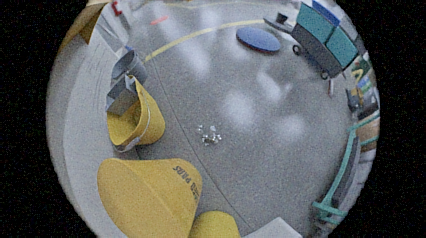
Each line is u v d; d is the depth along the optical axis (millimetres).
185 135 591
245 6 1408
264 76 695
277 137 554
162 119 590
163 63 795
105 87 457
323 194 326
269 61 748
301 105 608
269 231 271
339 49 249
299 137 538
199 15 1166
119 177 145
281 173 480
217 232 234
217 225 288
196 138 582
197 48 828
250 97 645
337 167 376
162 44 913
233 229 271
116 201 119
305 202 358
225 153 548
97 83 368
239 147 554
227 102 641
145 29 1217
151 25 1249
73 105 146
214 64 747
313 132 535
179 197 194
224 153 549
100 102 377
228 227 279
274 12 1399
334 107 576
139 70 623
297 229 244
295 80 680
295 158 498
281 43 856
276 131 566
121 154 407
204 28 967
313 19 306
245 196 458
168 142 581
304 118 576
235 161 531
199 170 525
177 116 630
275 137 555
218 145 564
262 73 705
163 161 348
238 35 814
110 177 142
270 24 814
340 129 493
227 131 586
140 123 350
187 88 689
